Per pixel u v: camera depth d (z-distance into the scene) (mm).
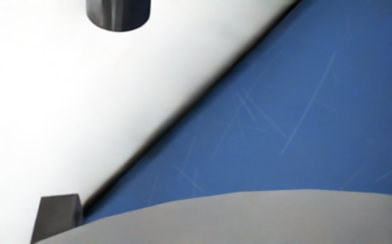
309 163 244
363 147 242
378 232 84
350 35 258
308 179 242
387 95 246
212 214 88
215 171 251
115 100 244
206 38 255
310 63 257
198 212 89
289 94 255
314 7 265
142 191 255
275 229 84
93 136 247
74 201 123
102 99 241
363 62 253
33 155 236
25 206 245
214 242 83
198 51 256
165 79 253
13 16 206
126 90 245
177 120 267
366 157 240
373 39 255
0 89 216
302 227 84
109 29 211
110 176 261
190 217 88
